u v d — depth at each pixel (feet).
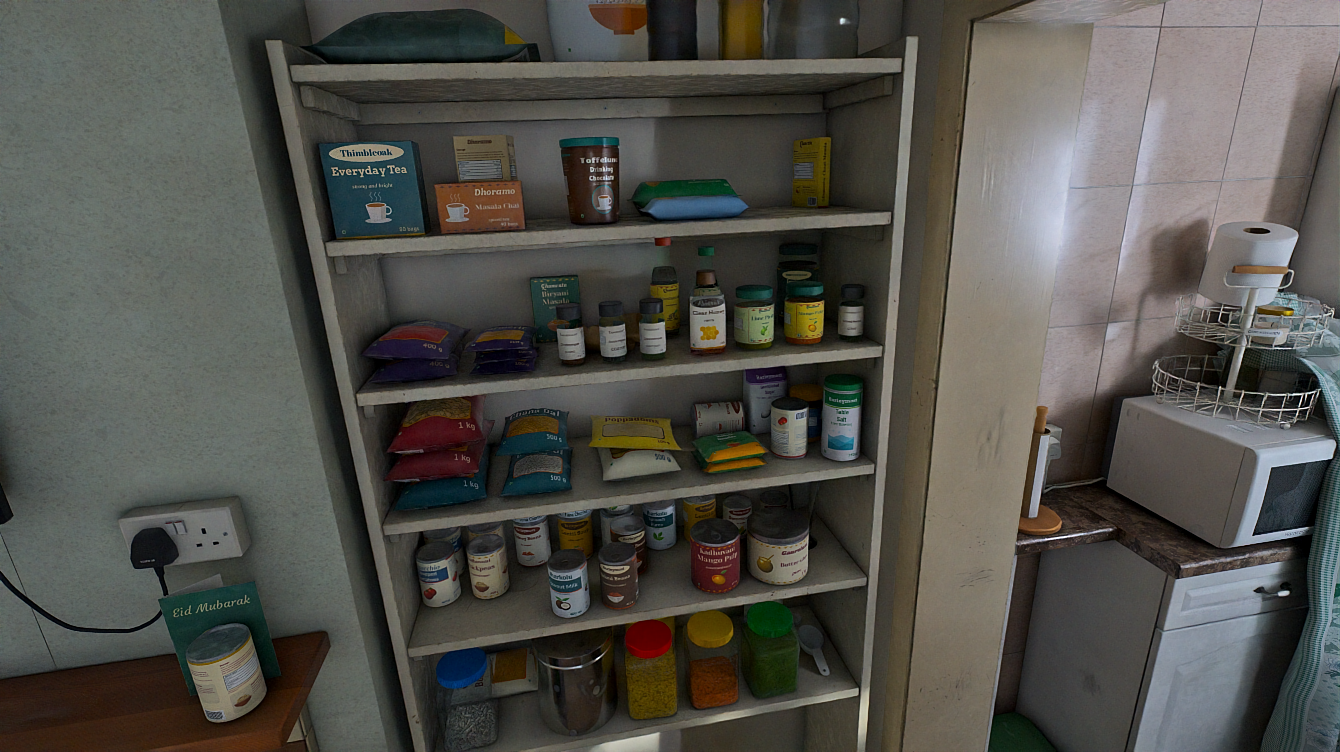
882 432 3.956
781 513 4.422
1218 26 4.611
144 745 2.783
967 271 3.942
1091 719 5.395
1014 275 4.011
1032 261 4.005
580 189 3.337
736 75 3.193
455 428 3.609
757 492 5.057
